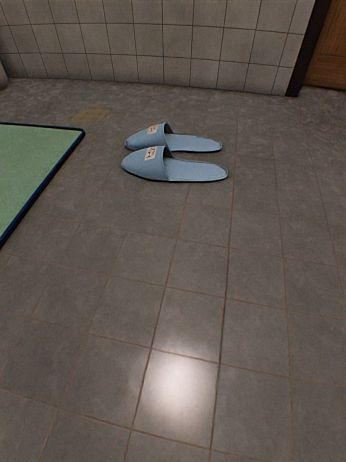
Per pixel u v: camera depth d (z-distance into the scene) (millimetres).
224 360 342
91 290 409
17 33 863
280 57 769
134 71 904
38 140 671
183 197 542
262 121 748
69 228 491
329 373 327
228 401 310
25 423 293
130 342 358
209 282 417
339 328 365
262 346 352
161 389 320
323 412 299
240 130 714
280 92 855
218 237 475
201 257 447
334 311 382
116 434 289
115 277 423
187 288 410
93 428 292
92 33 825
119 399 313
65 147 646
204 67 845
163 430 292
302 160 626
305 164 615
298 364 336
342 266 433
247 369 334
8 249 460
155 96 858
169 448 280
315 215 509
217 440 284
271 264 437
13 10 801
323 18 661
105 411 304
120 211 518
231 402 310
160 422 297
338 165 614
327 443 278
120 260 444
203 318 379
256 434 287
